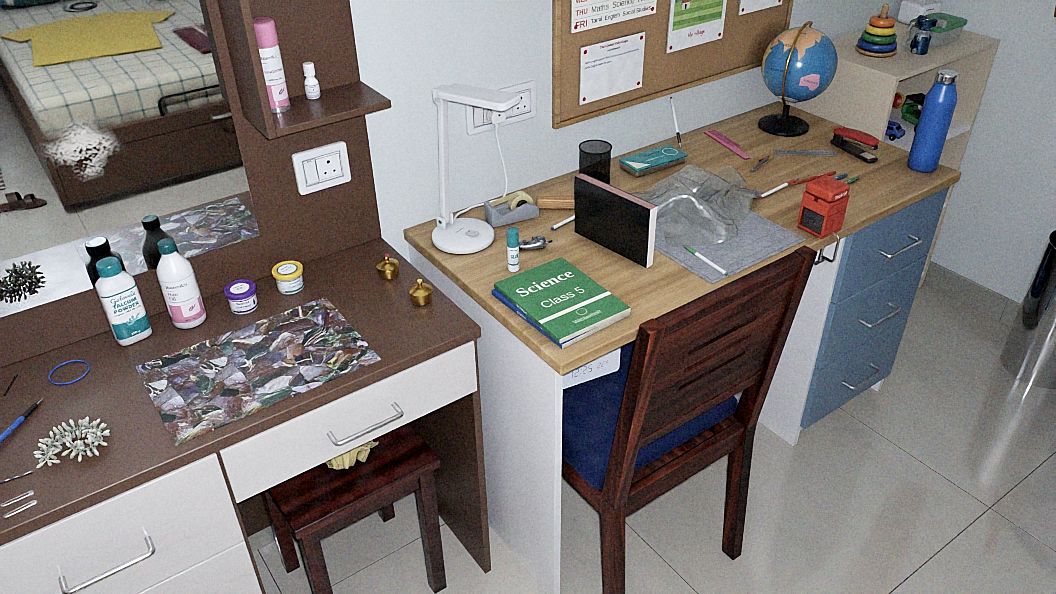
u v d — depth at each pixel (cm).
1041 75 243.1
